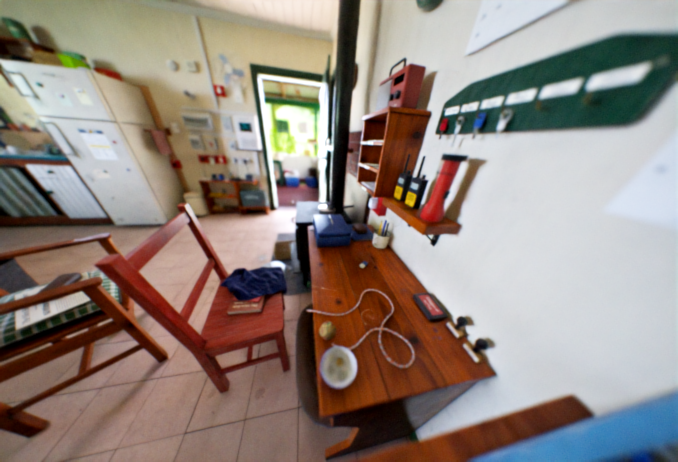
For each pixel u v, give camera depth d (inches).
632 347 9.64
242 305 33.85
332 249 34.04
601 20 10.20
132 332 33.22
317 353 17.11
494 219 16.41
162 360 39.63
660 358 8.88
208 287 60.01
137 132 80.61
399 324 20.52
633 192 8.45
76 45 73.66
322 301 22.75
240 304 34.03
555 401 11.32
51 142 87.78
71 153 72.94
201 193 108.16
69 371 37.16
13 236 78.72
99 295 27.91
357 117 54.90
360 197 51.93
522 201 14.25
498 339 16.48
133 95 79.41
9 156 71.58
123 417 31.78
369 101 44.87
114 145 74.12
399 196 26.33
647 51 8.52
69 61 64.50
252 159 108.51
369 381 15.36
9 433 29.30
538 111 12.51
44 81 61.54
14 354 25.31
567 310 12.01
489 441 9.54
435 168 23.45
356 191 55.64
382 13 36.19
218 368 32.32
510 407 15.73
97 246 76.30
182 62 81.73
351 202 62.09
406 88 22.57
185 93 83.08
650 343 9.13
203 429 31.17
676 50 7.86
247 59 85.15
